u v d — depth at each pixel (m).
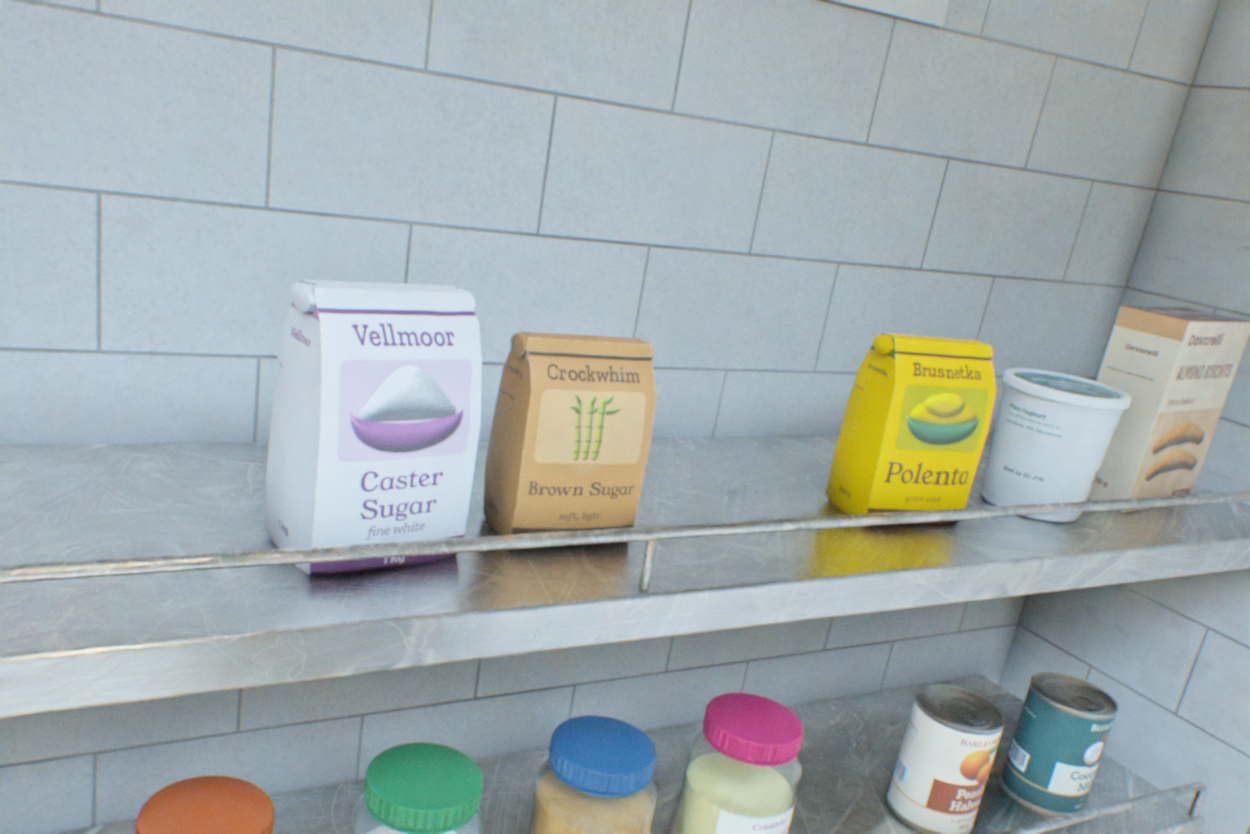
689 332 0.911
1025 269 1.075
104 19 0.637
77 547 0.567
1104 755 1.141
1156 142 1.098
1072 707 0.998
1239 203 1.053
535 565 0.633
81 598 0.517
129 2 0.640
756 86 0.857
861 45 0.890
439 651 0.563
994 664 1.291
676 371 0.919
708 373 0.936
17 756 0.769
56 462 0.672
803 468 0.907
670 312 0.894
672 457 0.880
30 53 0.626
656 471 0.838
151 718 0.806
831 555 0.722
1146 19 1.030
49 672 0.471
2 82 0.625
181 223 0.694
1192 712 1.106
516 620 0.579
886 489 0.785
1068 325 1.135
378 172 0.741
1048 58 0.990
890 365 0.768
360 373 0.548
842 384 1.014
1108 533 0.862
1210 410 0.950
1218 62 1.068
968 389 0.784
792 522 0.658
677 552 0.686
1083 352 1.162
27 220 0.654
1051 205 1.060
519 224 0.803
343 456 0.555
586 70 0.786
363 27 0.704
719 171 0.869
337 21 0.696
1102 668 1.191
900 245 0.987
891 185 0.957
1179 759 1.120
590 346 0.647
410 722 0.918
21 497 0.615
